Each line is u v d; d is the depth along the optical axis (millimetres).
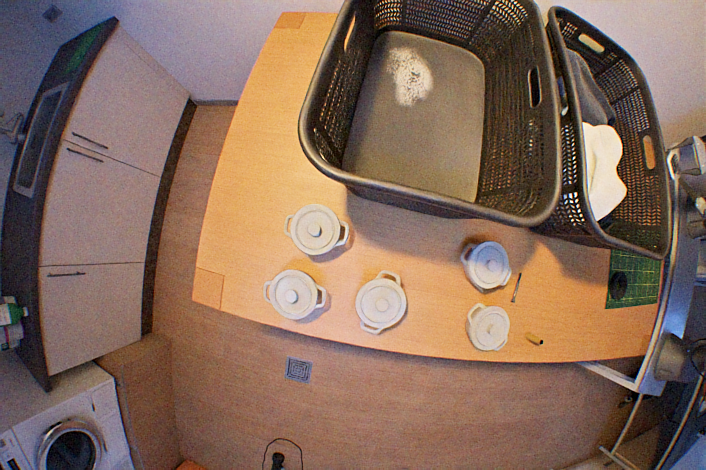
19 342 399
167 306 1313
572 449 1258
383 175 572
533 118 371
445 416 1289
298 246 513
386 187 304
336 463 1272
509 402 1291
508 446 1273
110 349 882
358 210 574
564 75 333
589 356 557
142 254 1142
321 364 1305
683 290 556
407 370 1304
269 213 573
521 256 570
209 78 1064
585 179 307
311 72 590
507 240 572
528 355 559
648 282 564
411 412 1291
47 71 462
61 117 453
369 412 1292
